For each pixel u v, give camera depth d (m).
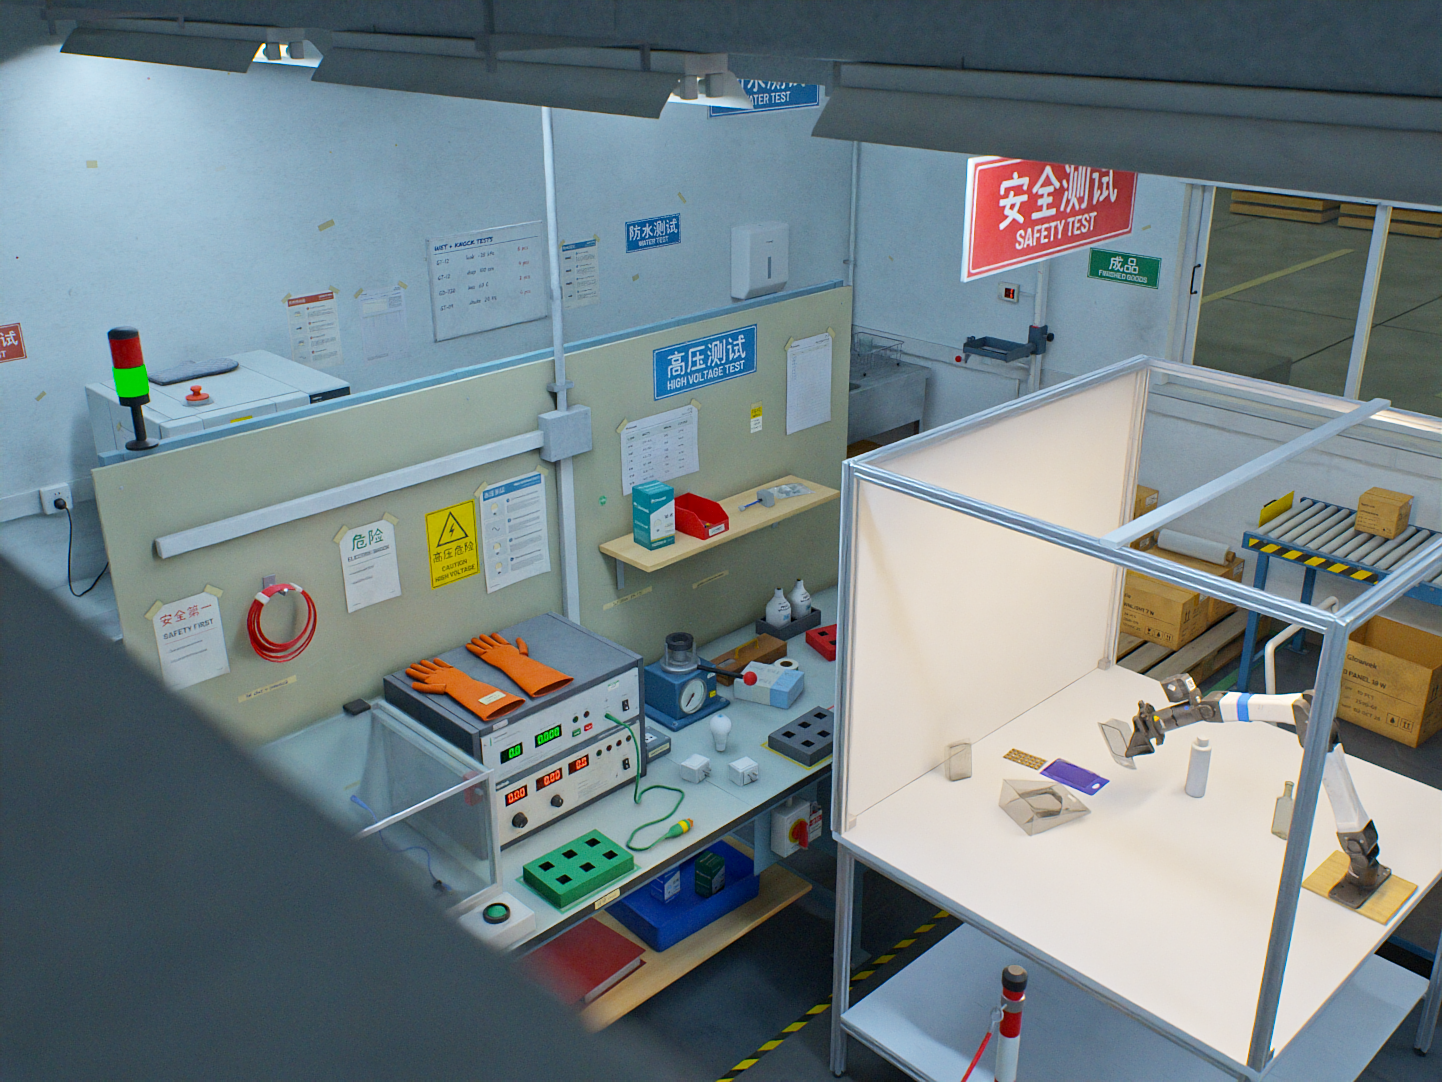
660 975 3.780
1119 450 3.904
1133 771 3.647
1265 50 1.069
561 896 3.105
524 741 3.264
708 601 4.266
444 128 5.349
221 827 0.179
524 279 5.803
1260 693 5.615
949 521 3.393
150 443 2.866
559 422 3.573
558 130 5.736
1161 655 5.629
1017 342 6.705
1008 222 2.346
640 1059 0.141
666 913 4.019
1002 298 6.657
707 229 6.501
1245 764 3.677
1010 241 2.366
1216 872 3.244
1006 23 1.223
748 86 4.718
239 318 4.961
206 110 4.675
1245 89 1.743
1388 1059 3.750
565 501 3.696
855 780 3.416
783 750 3.711
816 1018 3.896
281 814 0.182
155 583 2.951
